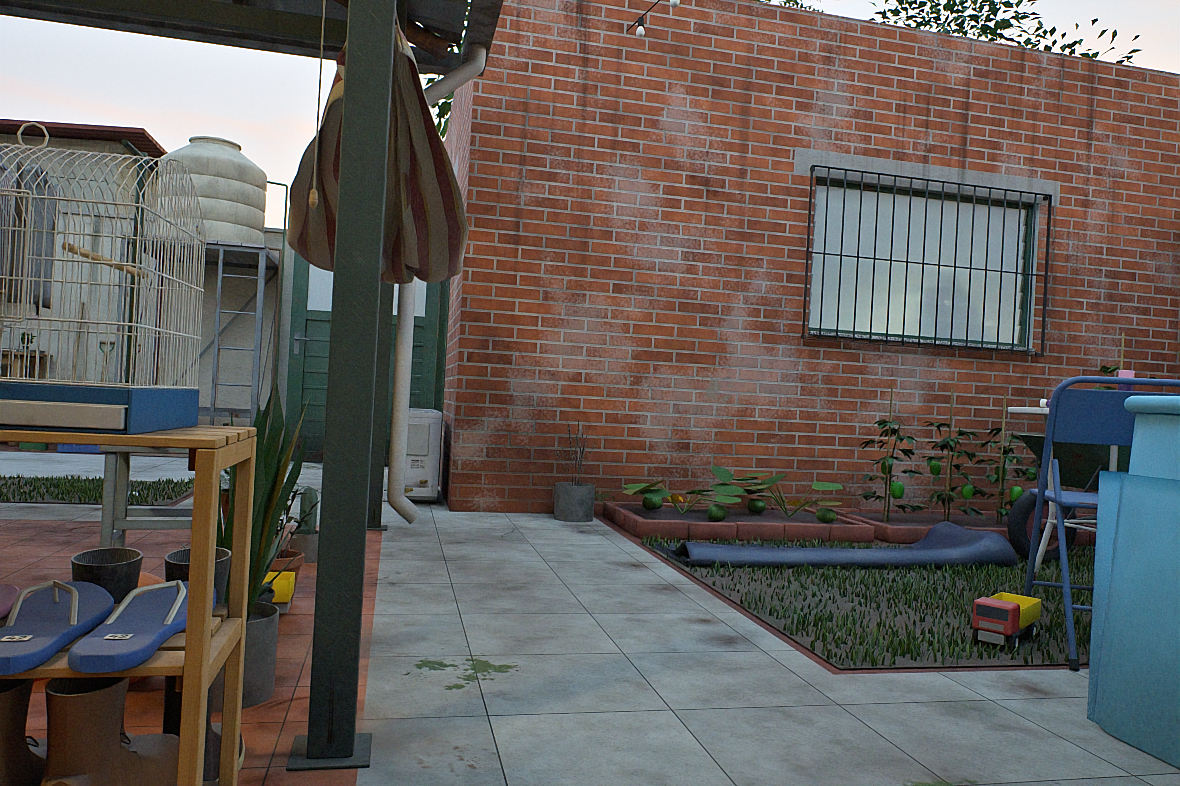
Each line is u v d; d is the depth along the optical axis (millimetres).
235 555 1155
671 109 4895
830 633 2512
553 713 1762
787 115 5058
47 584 1055
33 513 3844
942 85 5293
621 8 4823
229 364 7965
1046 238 5446
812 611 2775
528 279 4715
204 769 1238
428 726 1658
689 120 4920
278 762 1466
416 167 2136
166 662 924
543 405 4740
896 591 3150
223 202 7025
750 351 5017
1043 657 2320
